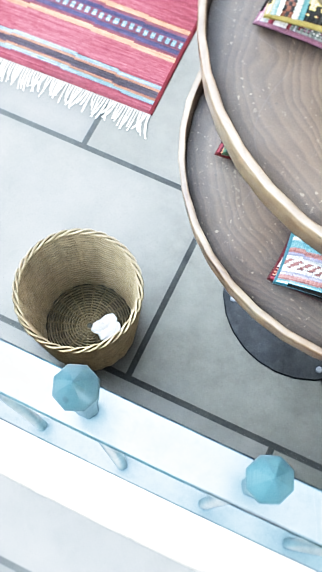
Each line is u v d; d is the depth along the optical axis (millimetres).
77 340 1499
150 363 1490
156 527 952
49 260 1372
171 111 1650
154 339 1504
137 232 1569
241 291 894
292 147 696
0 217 1578
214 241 946
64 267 1431
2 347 466
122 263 1357
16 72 1675
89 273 1485
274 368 1481
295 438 1448
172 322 1514
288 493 370
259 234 949
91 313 1512
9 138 1631
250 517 887
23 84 1667
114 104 1650
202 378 1482
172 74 1674
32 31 1704
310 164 691
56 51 1689
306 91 713
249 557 942
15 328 1510
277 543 878
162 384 1478
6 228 1571
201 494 895
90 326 1511
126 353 1496
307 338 911
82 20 1713
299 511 438
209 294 1531
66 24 1710
